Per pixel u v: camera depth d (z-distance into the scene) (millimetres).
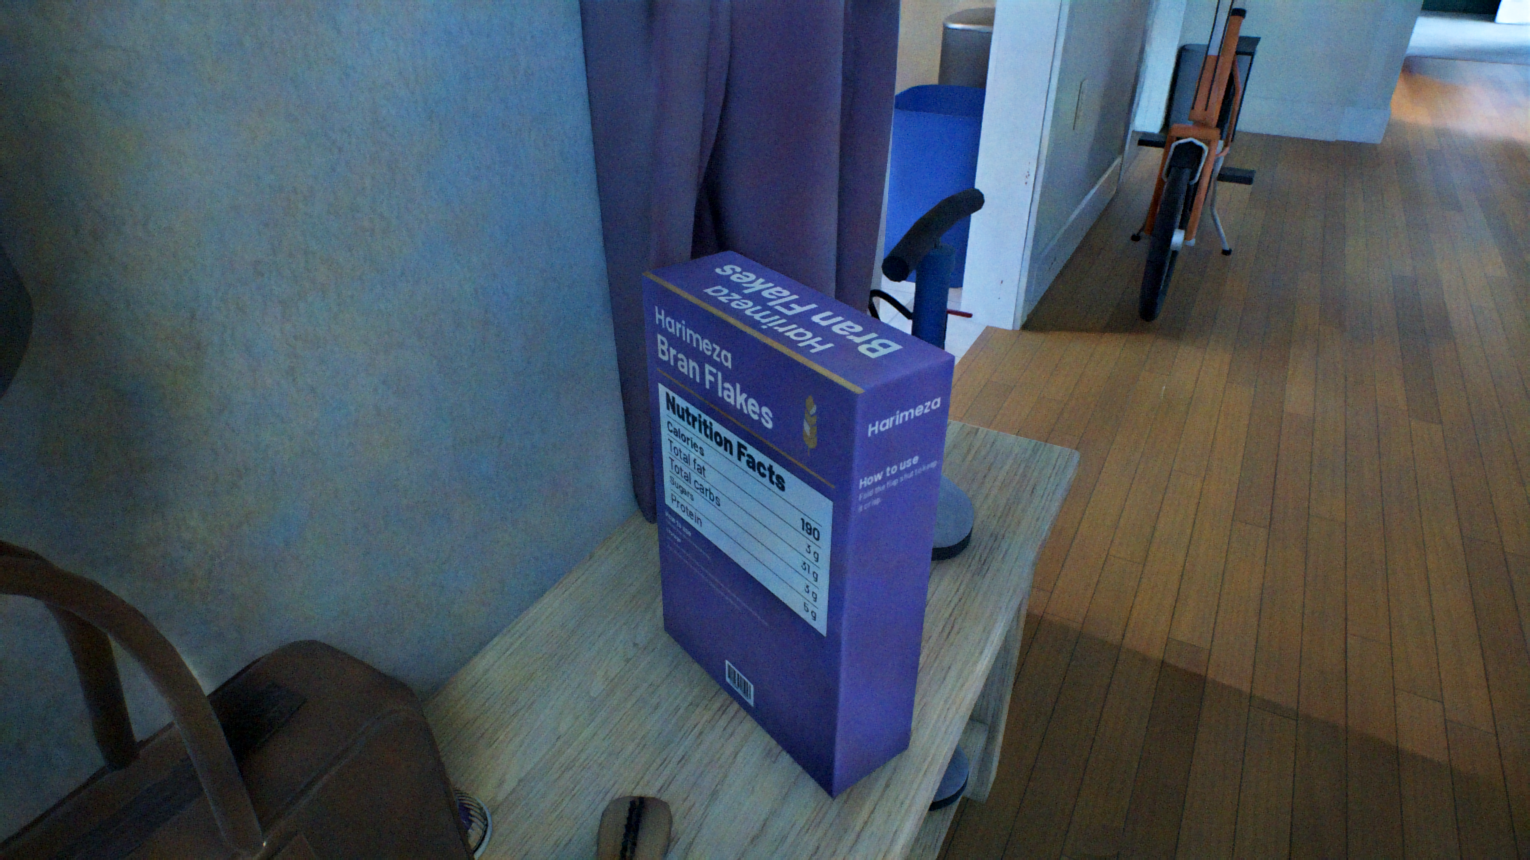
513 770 600
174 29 422
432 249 588
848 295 919
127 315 434
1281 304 2436
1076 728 1230
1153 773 1169
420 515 635
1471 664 1334
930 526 524
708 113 627
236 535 512
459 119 582
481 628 723
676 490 620
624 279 659
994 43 2018
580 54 666
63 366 415
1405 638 1379
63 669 447
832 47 659
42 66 381
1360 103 3857
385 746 376
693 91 574
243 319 485
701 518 604
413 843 397
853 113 806
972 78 2627
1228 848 1081
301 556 555
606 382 794
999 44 2010
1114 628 1392
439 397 624
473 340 639
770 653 587
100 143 406
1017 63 2010
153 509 467
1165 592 1462
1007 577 767
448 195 589
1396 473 1756
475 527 688
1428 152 3767
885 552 507
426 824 404
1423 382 2070
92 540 444
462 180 596
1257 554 1545
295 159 490
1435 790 1151
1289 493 1697
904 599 538
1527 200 3225
